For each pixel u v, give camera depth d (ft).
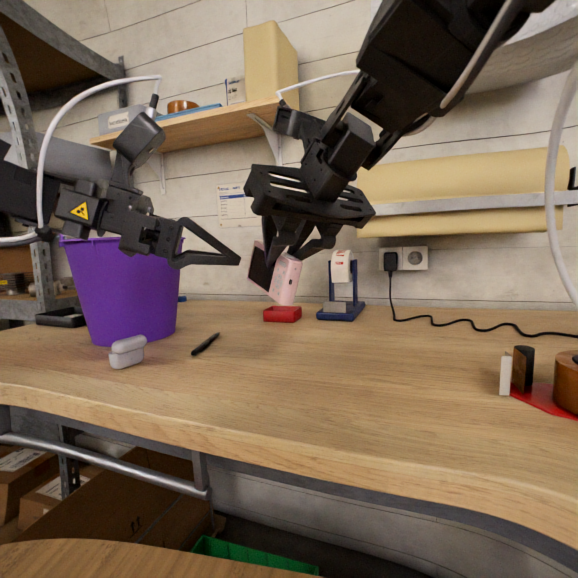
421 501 1.114
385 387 1.487
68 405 1.521
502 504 0.891
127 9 4.037
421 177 2.565
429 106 0.756
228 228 3.908
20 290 4.003
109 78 3.958
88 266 2.127
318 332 2.423
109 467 1.495
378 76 0.745
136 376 1.730
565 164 2.225
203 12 3.678
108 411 1.420
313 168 1.074
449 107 0.741
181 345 2.248
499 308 2.995
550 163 0.552
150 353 2.104
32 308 3.389
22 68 4.180
